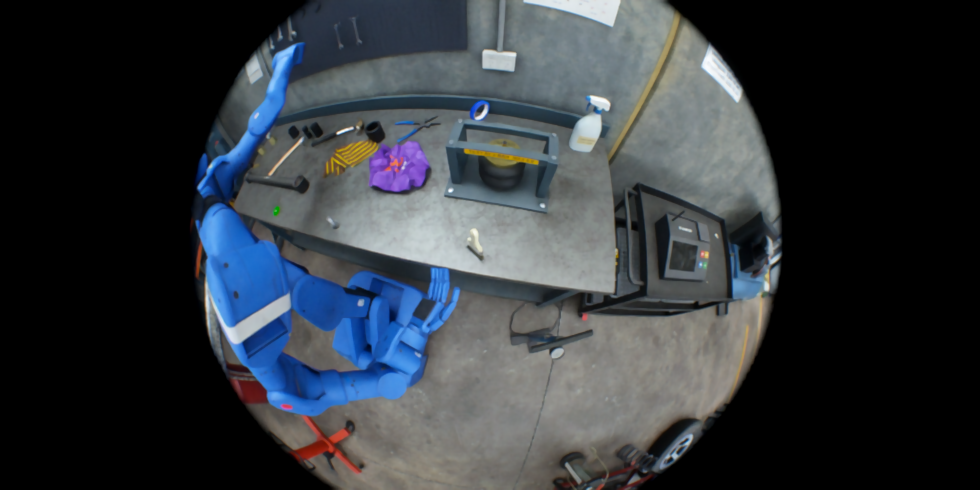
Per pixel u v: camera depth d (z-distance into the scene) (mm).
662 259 787
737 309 1403
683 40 312
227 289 121
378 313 928
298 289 417
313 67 664
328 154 881
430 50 671
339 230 744
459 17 525
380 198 791
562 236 749
